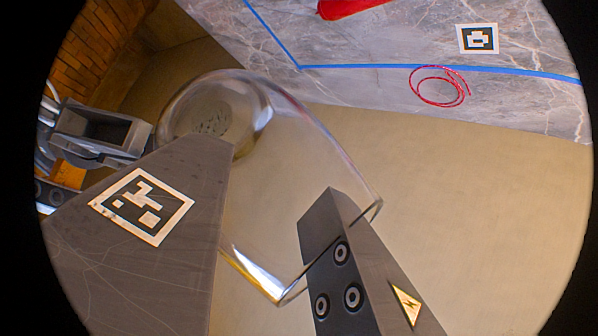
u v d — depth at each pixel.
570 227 0.486
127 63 3.818
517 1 0.292
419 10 0.402
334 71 0.712
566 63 0.320
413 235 0.690
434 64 0.502
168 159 0.060
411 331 0.063
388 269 0.082
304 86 0.892
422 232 0.681
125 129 0.167
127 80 3.893
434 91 0.581
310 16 0.546
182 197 0.053
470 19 0.367
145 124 0.157
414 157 0.788
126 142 0.148
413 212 0.718
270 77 0.958
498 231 0.580
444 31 0.415
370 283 0.070
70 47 1.529
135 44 3.824
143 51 3.952
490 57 0.411
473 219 0.624
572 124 0.420
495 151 0.661
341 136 0.987
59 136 0.154
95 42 1.761
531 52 0.353
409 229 0.703
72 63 1.630
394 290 0.074
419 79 0.569
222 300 0.951
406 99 0.669
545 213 0.534
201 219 0.052
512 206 0.584
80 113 0.161
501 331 0.484
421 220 0.696
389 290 0.073
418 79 0.571
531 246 0.525
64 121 0.156
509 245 0.553
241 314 0.877
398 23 0.451
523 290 0.496
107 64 2.152
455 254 0.613
